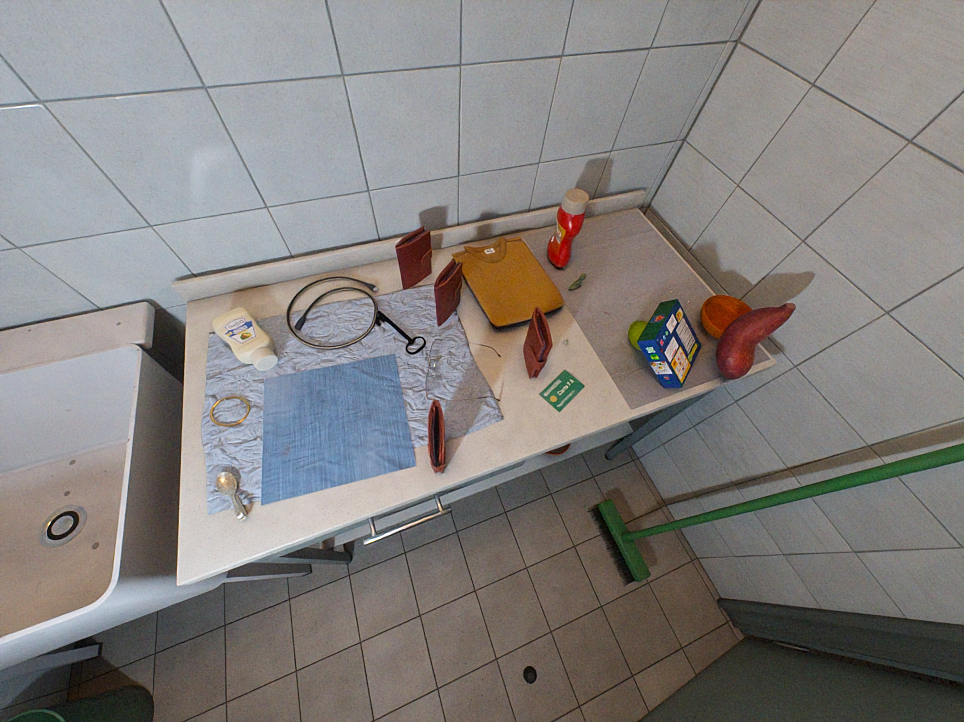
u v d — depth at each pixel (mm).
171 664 1105
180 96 524
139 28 458
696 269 1006
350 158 680
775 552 1019
